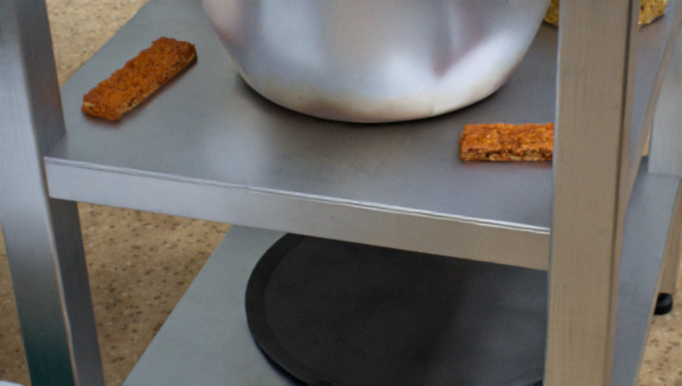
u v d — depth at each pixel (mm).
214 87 1000
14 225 955
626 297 1255
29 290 981
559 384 896
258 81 958
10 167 931
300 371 1167
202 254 1621
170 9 1108
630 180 915
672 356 1455
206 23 1086
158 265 1605
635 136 934
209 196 903
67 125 959
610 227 829
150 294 1559
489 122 952
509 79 1002
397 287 1267
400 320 1227
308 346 1200
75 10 2169
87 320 1017
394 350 1193
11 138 918
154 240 1647
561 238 842
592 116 796
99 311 1535
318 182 893
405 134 941
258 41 918
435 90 927
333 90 922
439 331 1213
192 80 1010
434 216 864
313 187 888
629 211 1370
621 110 789
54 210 948
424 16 885
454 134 940
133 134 947
